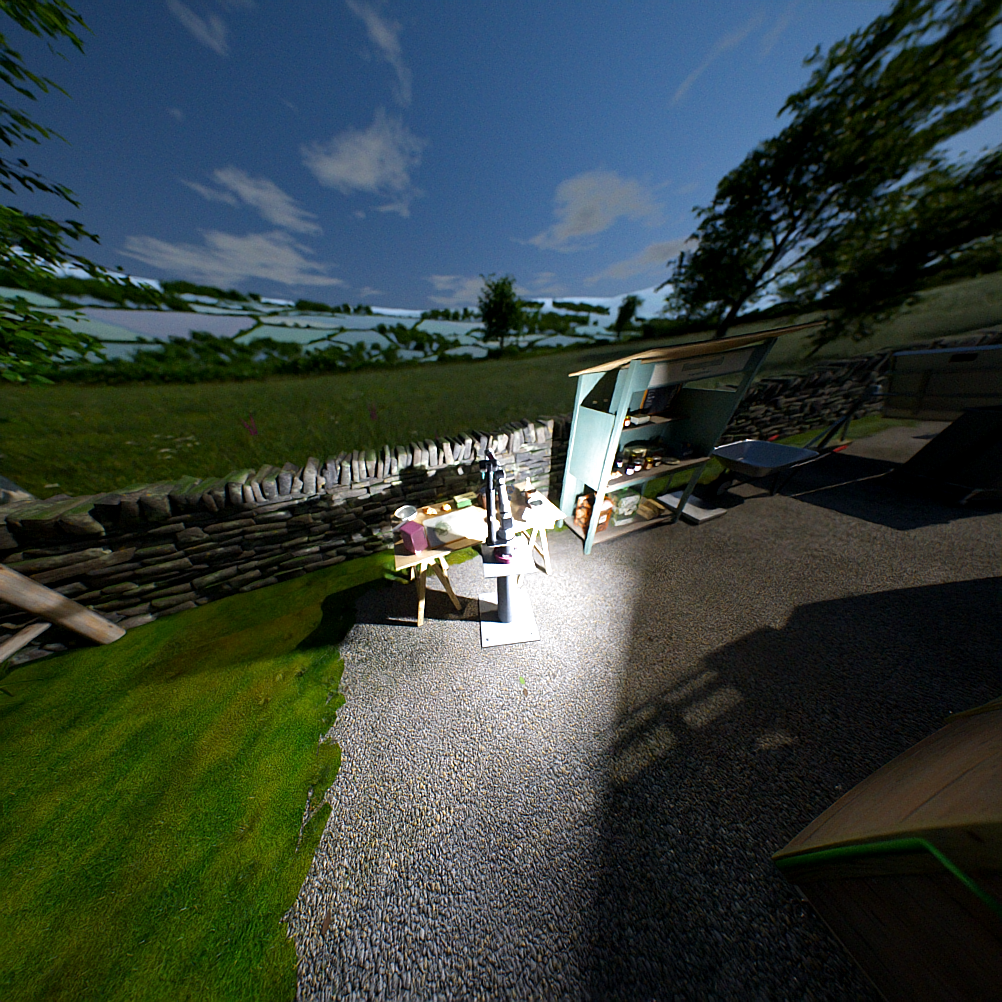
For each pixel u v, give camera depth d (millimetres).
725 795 1355
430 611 2147
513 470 3071
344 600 2287
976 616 2140
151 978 1160
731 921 1147
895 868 926
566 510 2904
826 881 1099
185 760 1564
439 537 1775
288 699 1710
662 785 1363
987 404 3602
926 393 3643
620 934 1113
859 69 17233
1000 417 2962
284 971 1115
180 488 2079
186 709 1749
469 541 1755
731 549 2634
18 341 3002
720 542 2718
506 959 1084
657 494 3521
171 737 1652
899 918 971
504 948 1096
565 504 2821
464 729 1525
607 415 1964
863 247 9928
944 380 3513
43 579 1993
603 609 2102
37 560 1959
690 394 2554
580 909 1140
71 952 1234
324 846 1279
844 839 1006
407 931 1128
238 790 1443
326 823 1322
